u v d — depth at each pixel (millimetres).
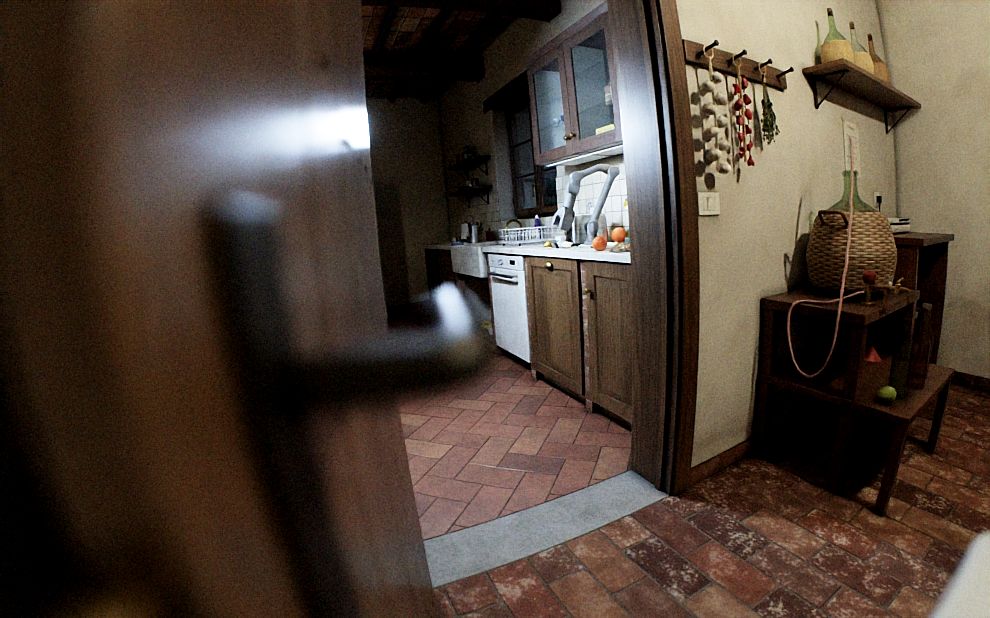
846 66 1429
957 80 1630
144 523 53
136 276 54
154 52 57
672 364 1500
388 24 3320
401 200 5939
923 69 1800
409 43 3934
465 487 1800
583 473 1824
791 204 1647
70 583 223
